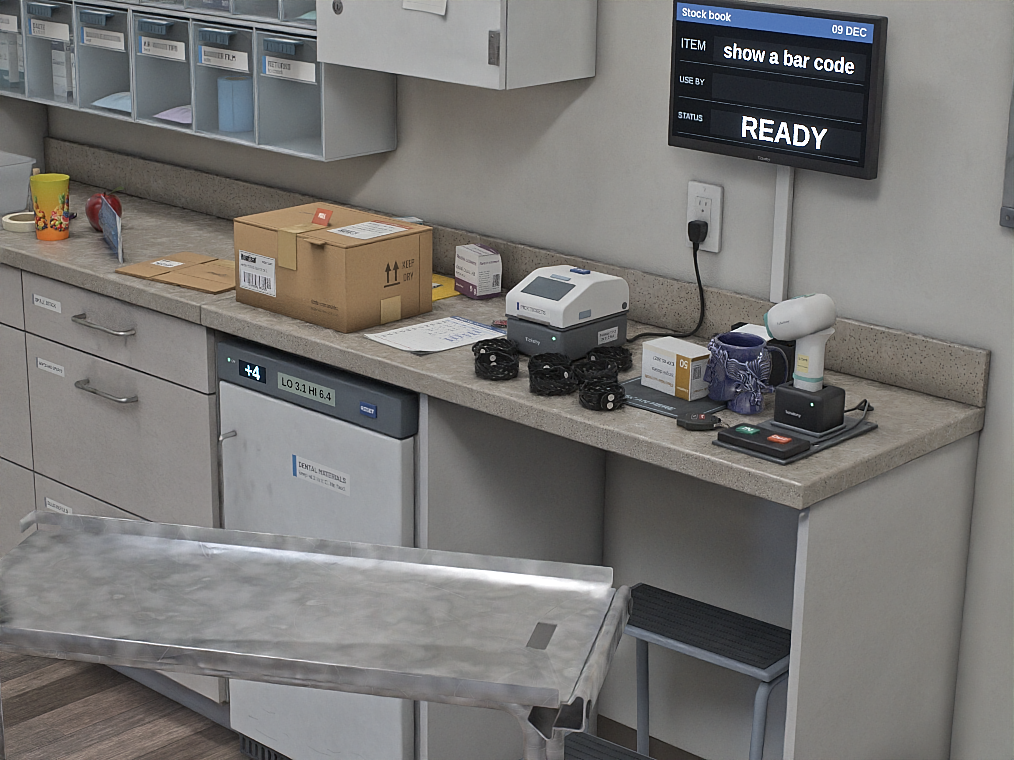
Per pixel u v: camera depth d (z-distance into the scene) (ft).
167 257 12.572
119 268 12.280
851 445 9.279
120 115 13.509
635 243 11.293
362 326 11.085
